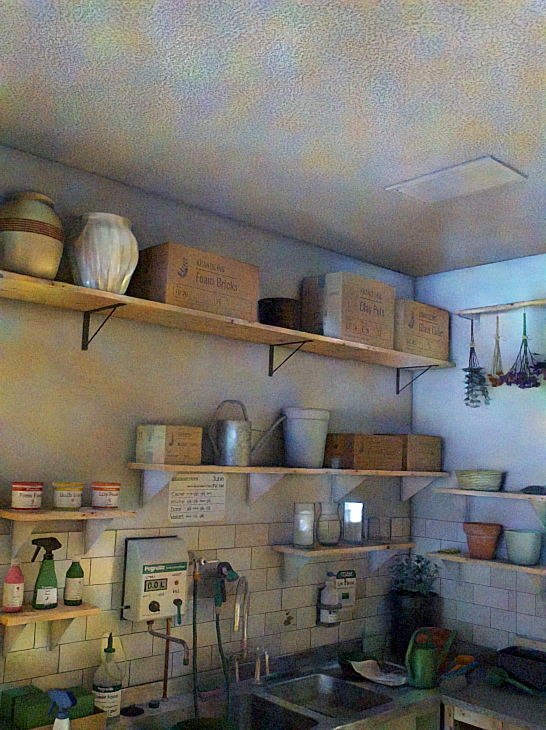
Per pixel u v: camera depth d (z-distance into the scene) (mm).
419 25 1791
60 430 2691
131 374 2912
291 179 2819
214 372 3198
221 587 3033
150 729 2711
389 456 3580
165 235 3066
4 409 2554
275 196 3010
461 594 3781
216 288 2864
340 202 3050
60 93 2210
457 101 2159
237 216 3283
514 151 2486
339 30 1826
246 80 2088
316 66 1998
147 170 2788
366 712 2839
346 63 1977
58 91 2198
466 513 3805
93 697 2429
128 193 2955
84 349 2774
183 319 2865
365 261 3939
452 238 3475
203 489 3116
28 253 2377
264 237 3453
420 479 3948
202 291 2814
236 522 3229
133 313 2783
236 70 2036
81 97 2229
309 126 2362
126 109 2296
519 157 2533
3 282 2344
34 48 1966
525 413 3640
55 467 2669
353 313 3420
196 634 2930
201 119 2344
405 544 3653
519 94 2104
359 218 3242
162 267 2731
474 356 3712
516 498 3624
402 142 2452
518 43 1851
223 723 2701
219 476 3179
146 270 2808
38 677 2569
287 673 3308
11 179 2624
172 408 3036
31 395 2624
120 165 2750
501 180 2713
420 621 3679
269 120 2331
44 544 2501
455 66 1970
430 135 2391
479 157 2547
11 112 2349
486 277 3893
